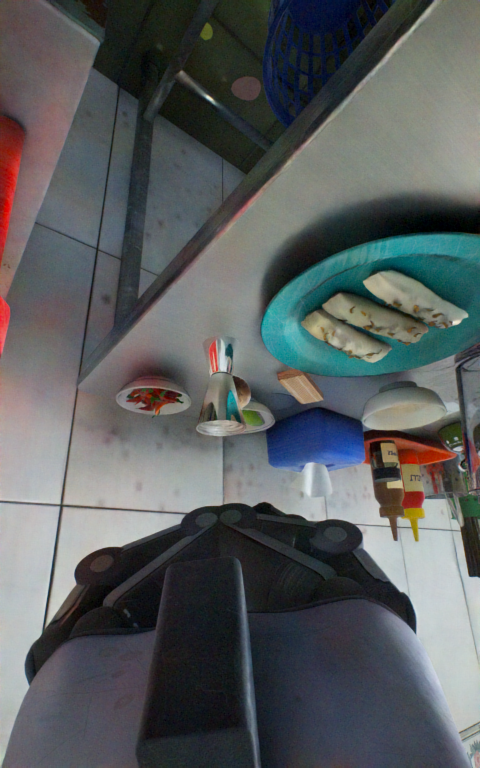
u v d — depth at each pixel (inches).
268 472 28.88
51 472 20.04
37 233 23.38
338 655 3.04
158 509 22.93
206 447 26.23
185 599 2.65
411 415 21.92
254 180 10.28
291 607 3.95
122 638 3.42
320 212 10.33
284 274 12.56
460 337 14.99
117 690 2.96
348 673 2.94
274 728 2.55
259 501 27.59
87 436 21.67
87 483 20.94
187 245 12.88
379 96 7.77
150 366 18.30
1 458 18.88
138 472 22.84
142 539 5.07
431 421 21.09
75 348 22.73
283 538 4.79
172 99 32.30
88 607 4.14
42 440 20.22
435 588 37.37
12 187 9.06
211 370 15.87
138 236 23.39
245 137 35.25
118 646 3.32
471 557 35.01
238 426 15.93
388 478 27.10
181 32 28.32
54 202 24.70
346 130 8.36
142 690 2.89
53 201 24.68
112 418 22.85
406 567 35.60
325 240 11.24
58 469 20.28
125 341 16.21
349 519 32.79
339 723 2.68
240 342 16.43
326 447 22.56
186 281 12.80
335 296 12.72
